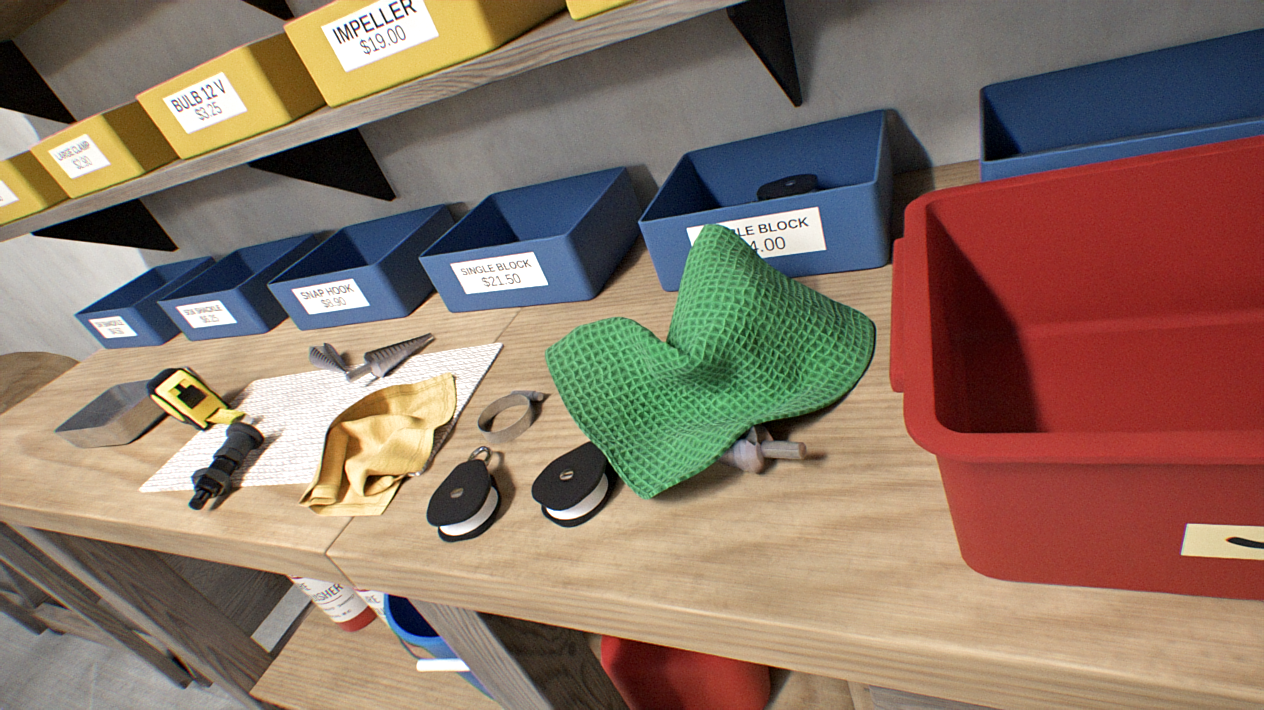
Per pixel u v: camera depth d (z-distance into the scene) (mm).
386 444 509
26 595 1896
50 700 1745
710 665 812
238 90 632
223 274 1039
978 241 378
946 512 320
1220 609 247
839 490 353
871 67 595
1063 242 362
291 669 1245
